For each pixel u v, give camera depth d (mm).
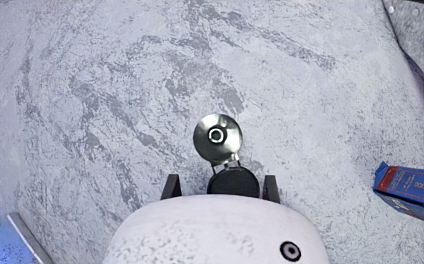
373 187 129
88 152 154
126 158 151
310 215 136
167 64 152
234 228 57
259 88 145
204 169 145
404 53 135
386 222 129
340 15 143
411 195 87
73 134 157
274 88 144
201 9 153
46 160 158
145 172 149
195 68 150
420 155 129
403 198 94
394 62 136
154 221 62
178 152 147
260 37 147
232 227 57
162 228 59
